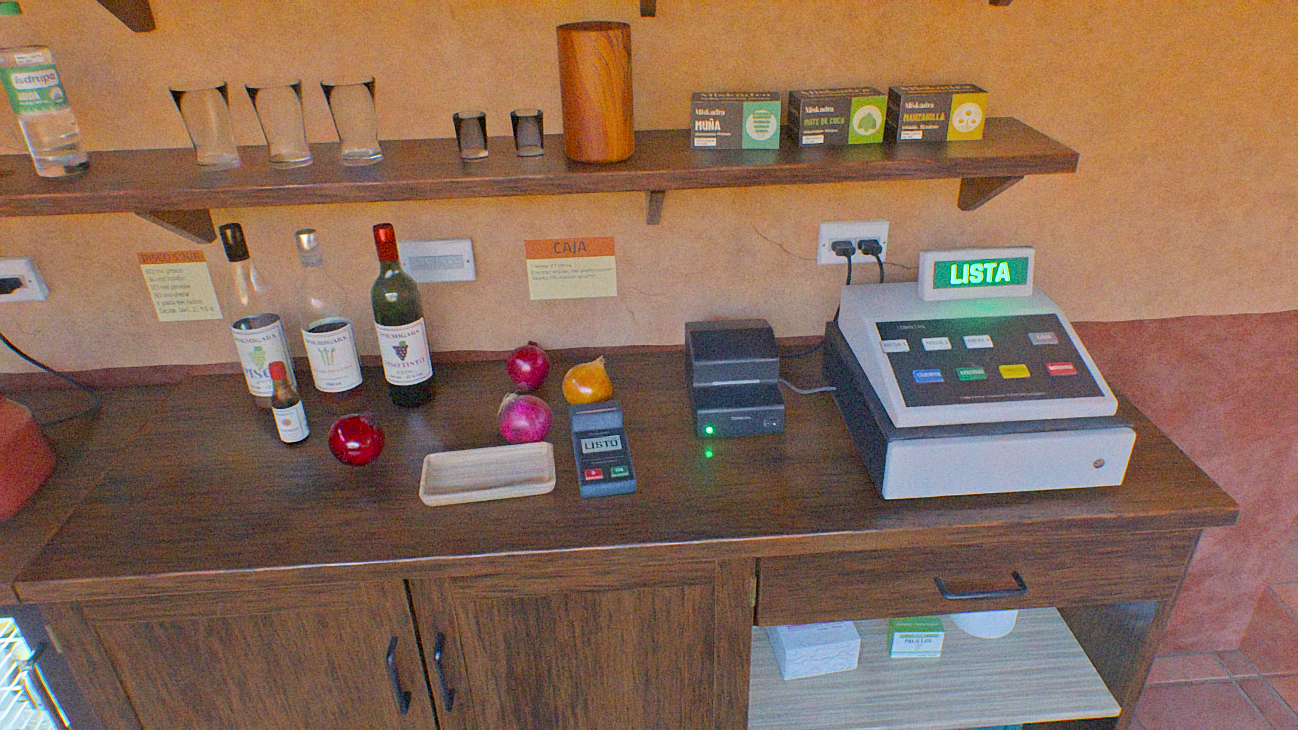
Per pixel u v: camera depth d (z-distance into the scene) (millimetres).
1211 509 1123
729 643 1201
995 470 1118
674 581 1137
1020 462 1115
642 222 1415
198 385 1458
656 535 1097
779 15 1273
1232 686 1948
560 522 1123
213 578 1060
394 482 1207
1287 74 1371
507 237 1411
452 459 1233
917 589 1176
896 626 1449
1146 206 1466
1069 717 1369
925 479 1117
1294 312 1591
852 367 1258
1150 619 1281
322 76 1269
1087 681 1416
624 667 1217
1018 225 1466
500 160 1204
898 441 1101
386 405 1389
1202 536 1854
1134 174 1435
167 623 1116
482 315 1477
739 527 1108
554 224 1406
